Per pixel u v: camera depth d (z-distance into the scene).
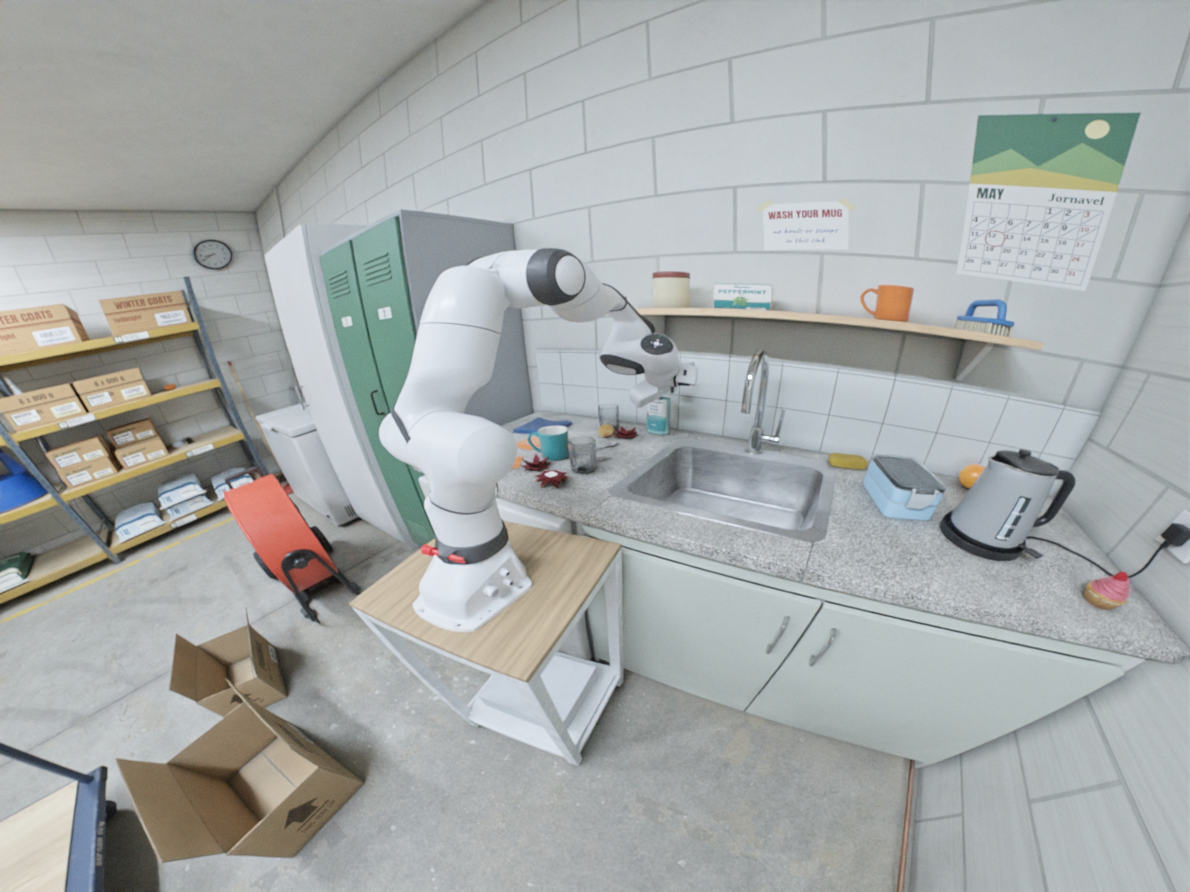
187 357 2.099
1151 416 0.414
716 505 1.052
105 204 1.217
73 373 1.470
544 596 0.620
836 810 0.644
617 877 0.543
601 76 0.689
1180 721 0.222
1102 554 0.467
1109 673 0.334
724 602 0.721
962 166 0.479
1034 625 0.377
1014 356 0.630
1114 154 0.318
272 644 1.202
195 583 1.528
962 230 0.557
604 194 0.926
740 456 1.018
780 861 0.543
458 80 0.851
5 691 0.697
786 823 0.636
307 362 1.460
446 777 0.800
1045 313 0.545
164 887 0.370
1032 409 0.649
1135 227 0.362
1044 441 0.660
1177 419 0.358
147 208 1.439
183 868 0.418
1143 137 0.279
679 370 0.902
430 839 0.615
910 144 0.504
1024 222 0.475
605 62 0.656
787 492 0.988
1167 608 0.307
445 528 0.539
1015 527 0.482
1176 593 0.301
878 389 0.854
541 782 0.805
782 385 0.991
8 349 0.979
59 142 0.684
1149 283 0.393
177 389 1.830
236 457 2.660
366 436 1.556
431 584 0.557
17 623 1.015
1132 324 0.445
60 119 0.592
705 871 0.544
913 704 0.589
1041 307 0.545
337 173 1.392
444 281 0.418
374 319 1.067
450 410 0.517
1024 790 0.374
